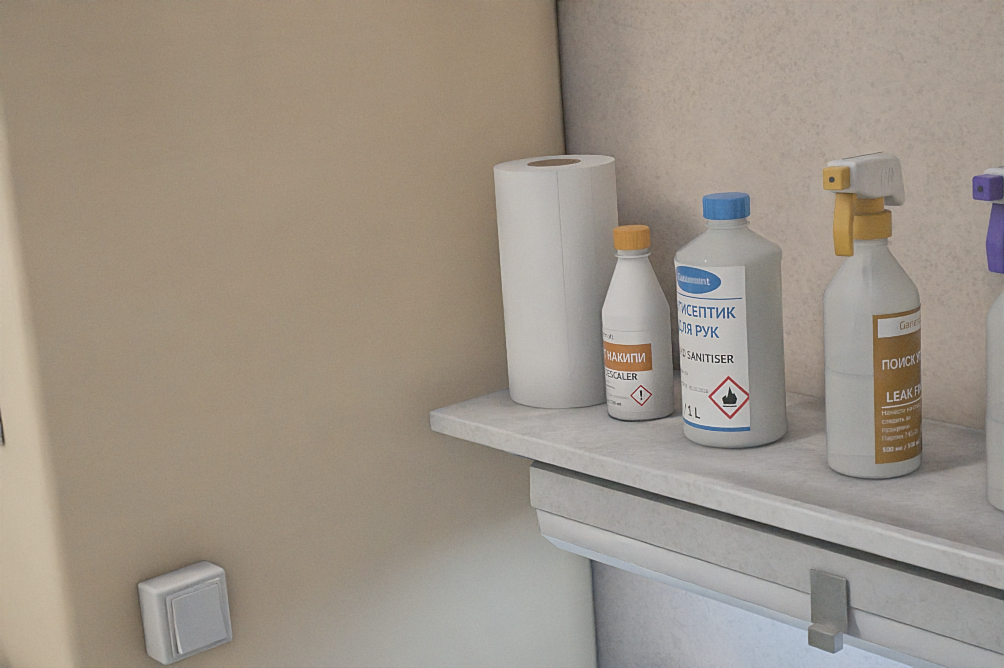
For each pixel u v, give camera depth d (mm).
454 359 1510
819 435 1285
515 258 1404
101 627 1292
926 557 1043
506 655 1606
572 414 1398
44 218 1215
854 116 1306
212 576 1318
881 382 1147
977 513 1085
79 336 1247
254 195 1339
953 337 1275
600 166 1384
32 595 1313
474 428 1395
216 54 1297
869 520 1087
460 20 1464
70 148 1222
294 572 1415
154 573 1319
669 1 1436
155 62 1262
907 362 1150
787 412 1355
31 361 1226
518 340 1425
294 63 1349
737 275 1229
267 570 1395
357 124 1401
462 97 1477
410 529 1500
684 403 1290
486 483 1558
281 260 1365
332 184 1391
